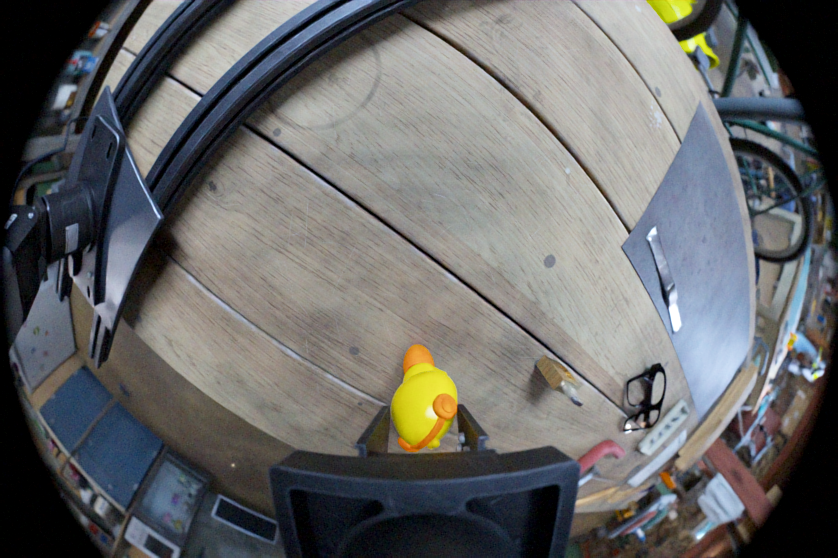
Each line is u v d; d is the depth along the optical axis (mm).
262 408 243
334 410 247
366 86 156
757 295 1081
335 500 73
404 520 58
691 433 436
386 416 149
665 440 394
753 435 1467
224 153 160
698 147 178
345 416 251
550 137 177
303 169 173
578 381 264
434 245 200
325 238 191
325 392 238
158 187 133
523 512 71
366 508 70
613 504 512
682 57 137
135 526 559
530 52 151
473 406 258
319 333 217
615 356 259
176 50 108
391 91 159
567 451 318
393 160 177
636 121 171
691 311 254
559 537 56
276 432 257
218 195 170
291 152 168
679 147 180
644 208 201
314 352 222
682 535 1681
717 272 240
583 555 3034
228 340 213
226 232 181
